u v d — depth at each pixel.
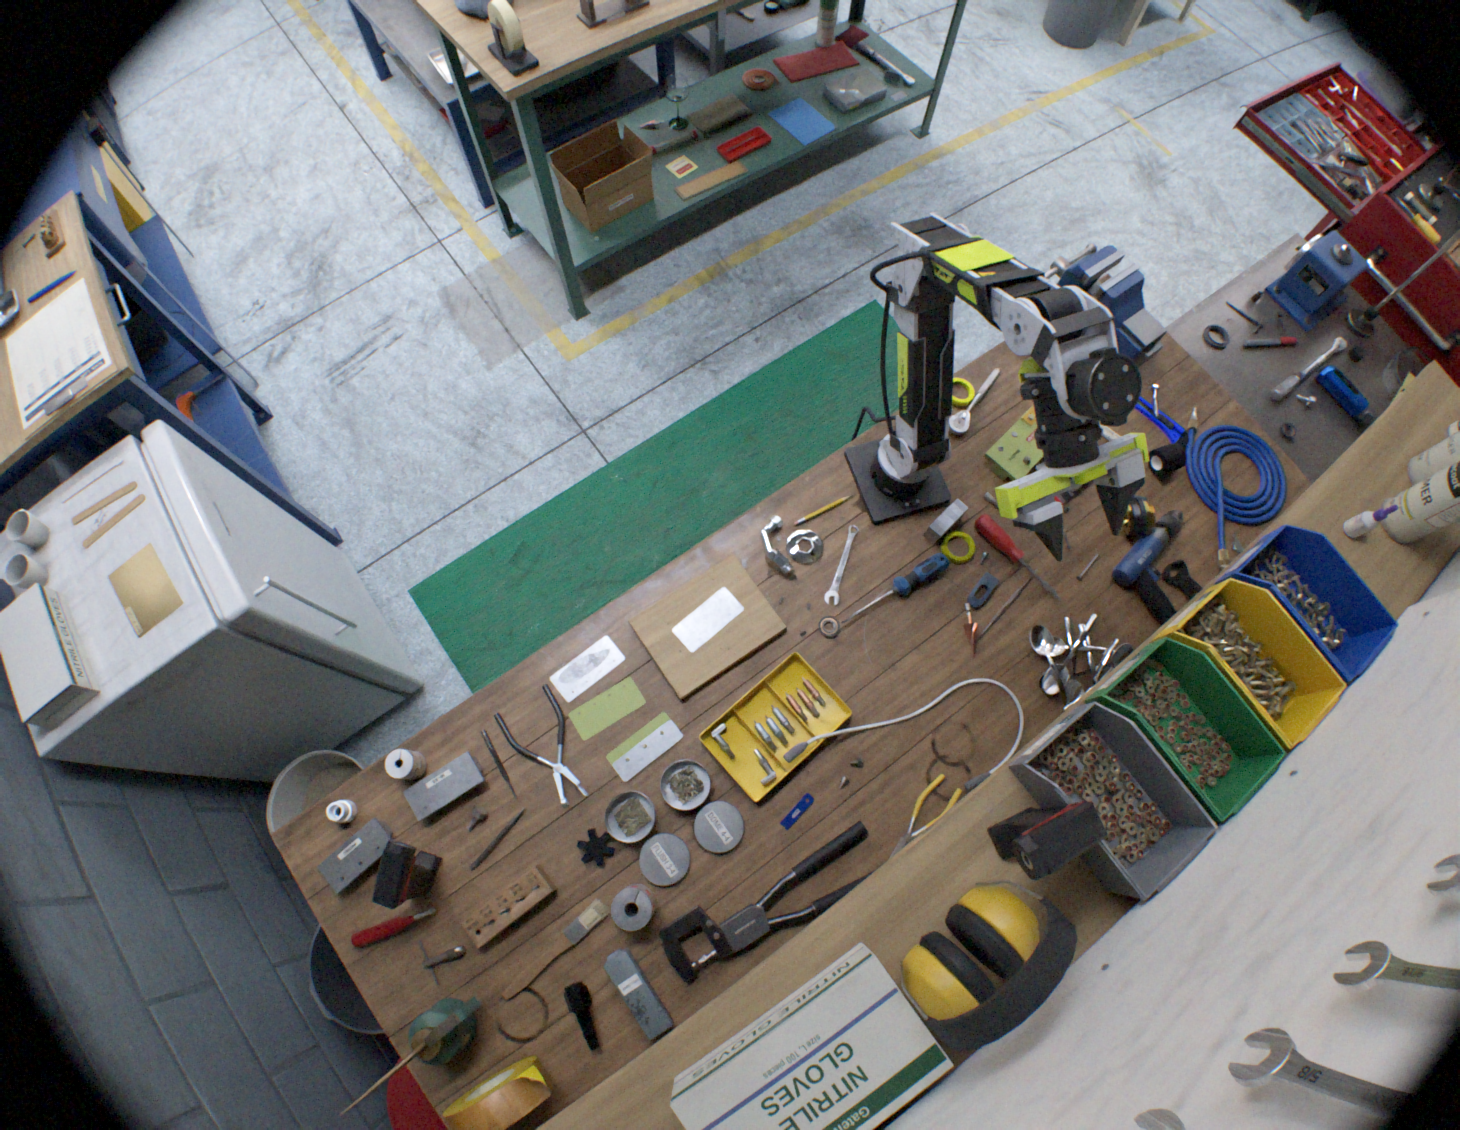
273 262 2.379
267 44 2.743
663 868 1.020
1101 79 2.822
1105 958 0.610
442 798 1.015
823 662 1.125
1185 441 1.257
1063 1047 0.532
